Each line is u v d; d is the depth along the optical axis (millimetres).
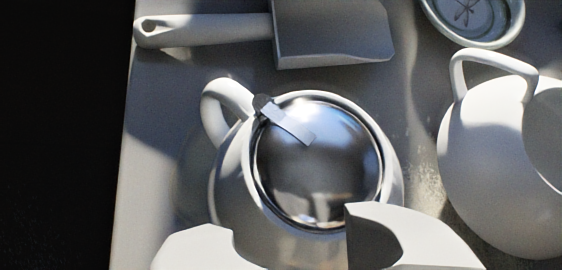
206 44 371
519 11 441
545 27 471
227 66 385
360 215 177
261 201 242
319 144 246
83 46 1302
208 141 361
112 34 1331
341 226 246
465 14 443
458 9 443
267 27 370
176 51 380
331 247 245
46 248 1125
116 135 1244
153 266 151
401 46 427
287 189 239
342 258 250
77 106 1247
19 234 1123
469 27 439
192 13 393
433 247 141
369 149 256
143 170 345
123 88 1288
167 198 342
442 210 385
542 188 327
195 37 364
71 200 1171
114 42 1324
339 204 242
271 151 245
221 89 268
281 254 246
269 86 387
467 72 433
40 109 1224
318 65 375
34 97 1231
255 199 242
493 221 347
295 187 240
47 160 1188
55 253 1126
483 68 439
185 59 379
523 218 336
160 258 157
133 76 366
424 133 404
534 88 336
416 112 409
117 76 1295
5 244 1110
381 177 258
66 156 1201
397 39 429
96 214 1172
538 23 471
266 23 369
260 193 246
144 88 364
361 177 248
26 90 1232
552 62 459
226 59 387
